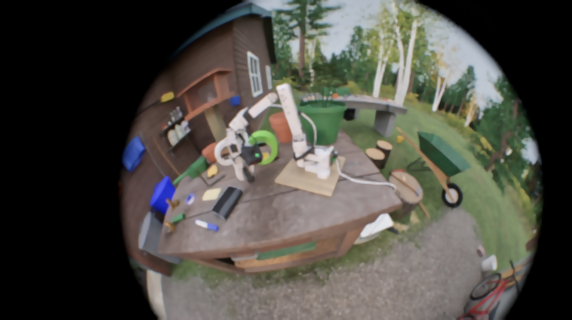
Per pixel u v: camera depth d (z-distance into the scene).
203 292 0.565
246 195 0.333
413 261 0.961
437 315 0.539
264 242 0.256
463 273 0.752
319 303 0.757
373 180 0.386
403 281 0.850
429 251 1.007
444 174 1.243
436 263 0.912
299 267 0.939
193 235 0.224
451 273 0.800
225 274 0.777
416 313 0.622
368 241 1.108
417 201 0.996
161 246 0.143
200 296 0.517
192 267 0.685
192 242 0.210
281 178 0.364
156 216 0.501
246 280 0.795
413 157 2.102
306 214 0.306
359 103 1.758
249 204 0.313
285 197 0.335
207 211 0.285
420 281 0.824
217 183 0.361
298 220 0.295
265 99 0.185
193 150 1.489
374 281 0.875
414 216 1.278
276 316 0.641
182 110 0.797
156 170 0.523
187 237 0.214
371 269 0.943
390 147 1.529
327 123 0.416
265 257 0.741
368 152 1.392
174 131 0.749
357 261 0.989
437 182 1.699
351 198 0.342
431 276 0.834
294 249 0.782
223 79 0.376
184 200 0.297
